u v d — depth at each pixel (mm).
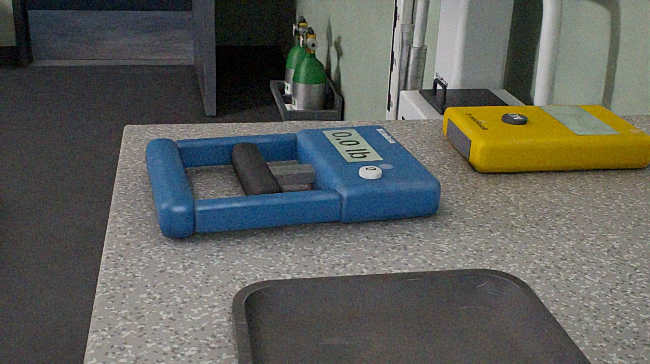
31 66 3899
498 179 638
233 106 3439
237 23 4012
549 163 650
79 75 3787
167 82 3739
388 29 1924
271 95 3614
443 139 722
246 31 4037
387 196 545
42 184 2586
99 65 3968
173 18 5095
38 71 3821
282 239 525
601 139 654
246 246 514
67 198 2494
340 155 591
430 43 1605
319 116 2466
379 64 2022
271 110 3409
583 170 665
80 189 2562
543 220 570
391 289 444
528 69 1156
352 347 408
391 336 419
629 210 592
